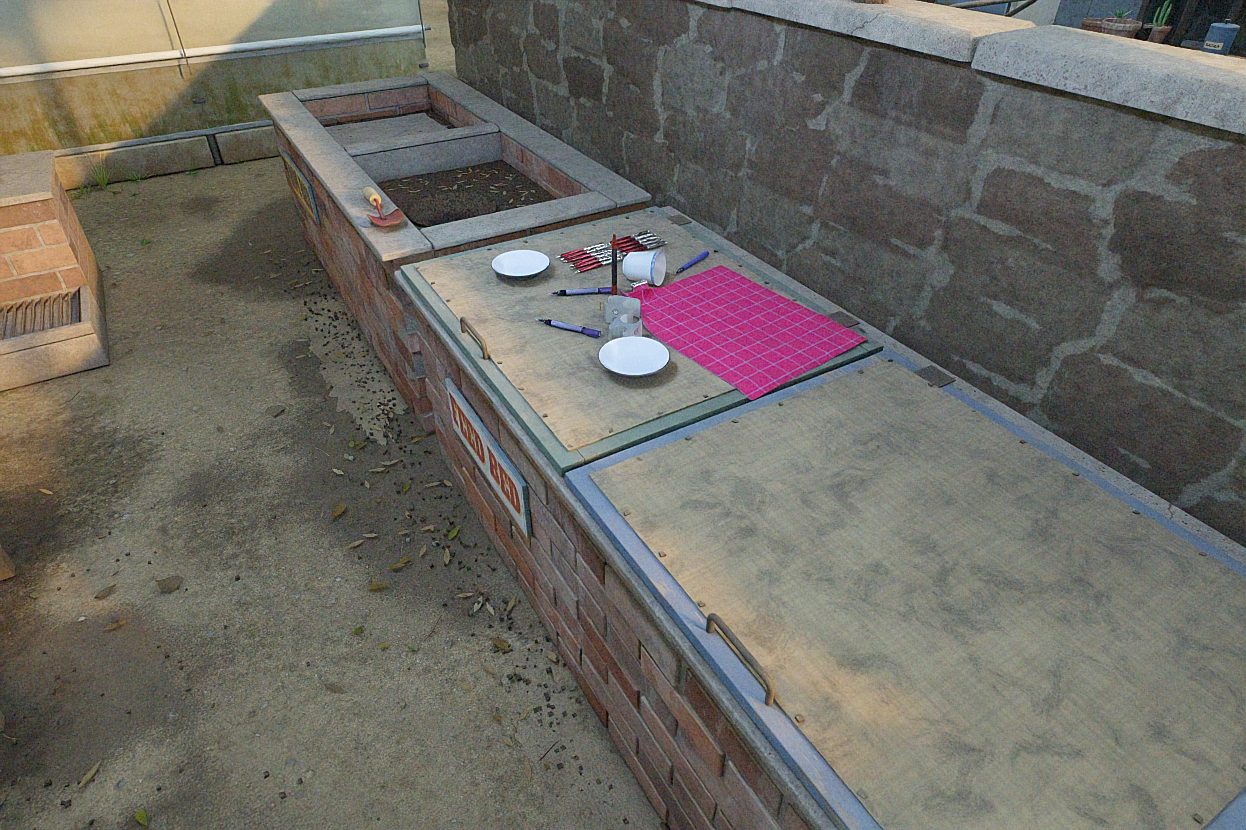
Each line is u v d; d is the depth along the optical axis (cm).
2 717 157.6
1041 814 79.7
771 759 87.8
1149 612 100.7
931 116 148.1
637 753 143.3
